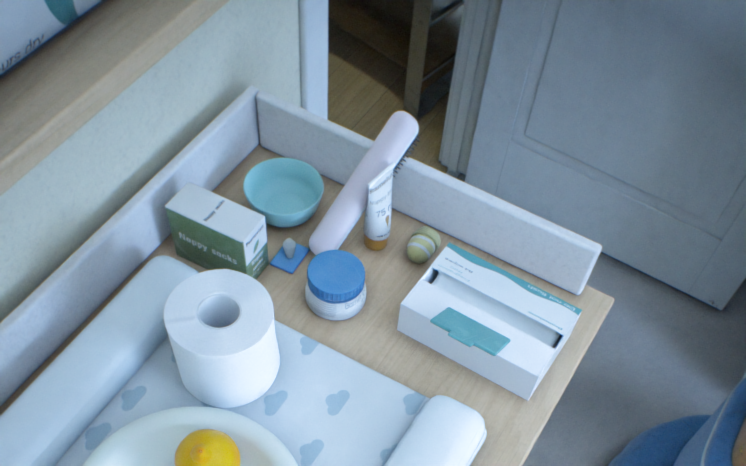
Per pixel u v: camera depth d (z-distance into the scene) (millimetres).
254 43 1043
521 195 2253
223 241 922
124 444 795
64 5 521
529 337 911
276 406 875
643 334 2133
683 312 2179
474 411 860
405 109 2458
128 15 559
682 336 2139
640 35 1729
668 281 2203
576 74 1880
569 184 2133
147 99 909
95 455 785
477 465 887
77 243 923
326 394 887
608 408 2014
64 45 540
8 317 835
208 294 815
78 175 869
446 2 2492
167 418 810
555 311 932
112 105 862
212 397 852
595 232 2210
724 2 1589
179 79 942
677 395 2048
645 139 1912
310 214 1008
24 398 823
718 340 2142
